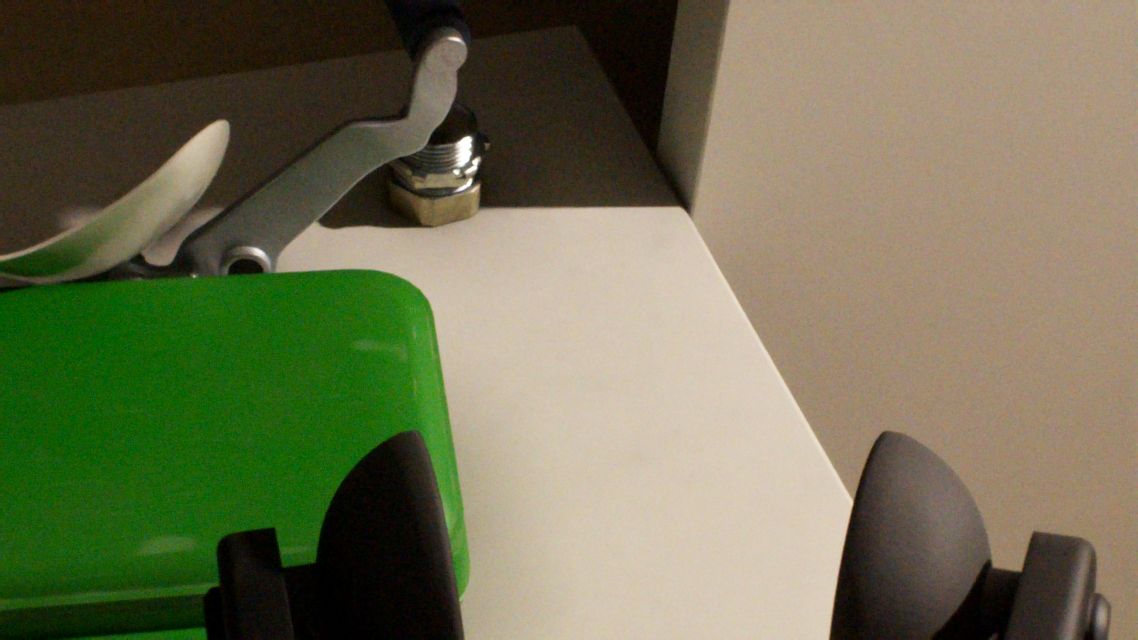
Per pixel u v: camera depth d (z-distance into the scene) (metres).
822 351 0.878
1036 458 1.019
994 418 0.975
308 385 0.586
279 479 0.557
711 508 0.659
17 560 0.529
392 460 0.196
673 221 0.767
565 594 0.627
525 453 0.671
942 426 0.962
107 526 0.540
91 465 0.556
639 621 0.621
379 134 0.676
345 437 0.571
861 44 0.744
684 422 0.687
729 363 0.711
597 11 1.073
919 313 0.886
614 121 0.812
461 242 0.749
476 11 1.044
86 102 0.794
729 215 0.787
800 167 0.782
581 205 0.770
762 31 0.719
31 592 0.526
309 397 0.582
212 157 0.619
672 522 0.653
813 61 0.741
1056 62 0.795
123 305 0.605
